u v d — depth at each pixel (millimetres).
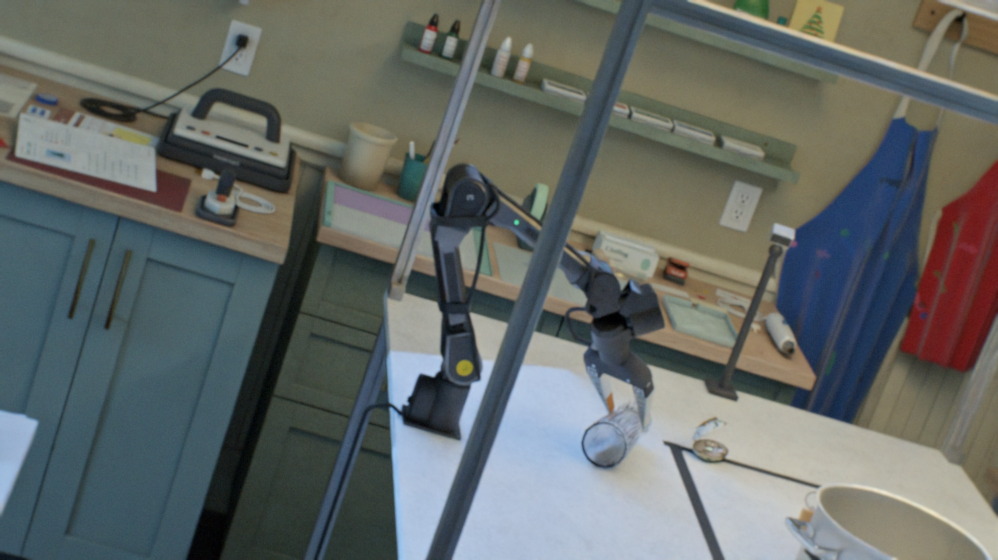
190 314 4054
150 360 4080
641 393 3395
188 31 4565
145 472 4154
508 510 3112
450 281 3237
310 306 4281
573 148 2486
